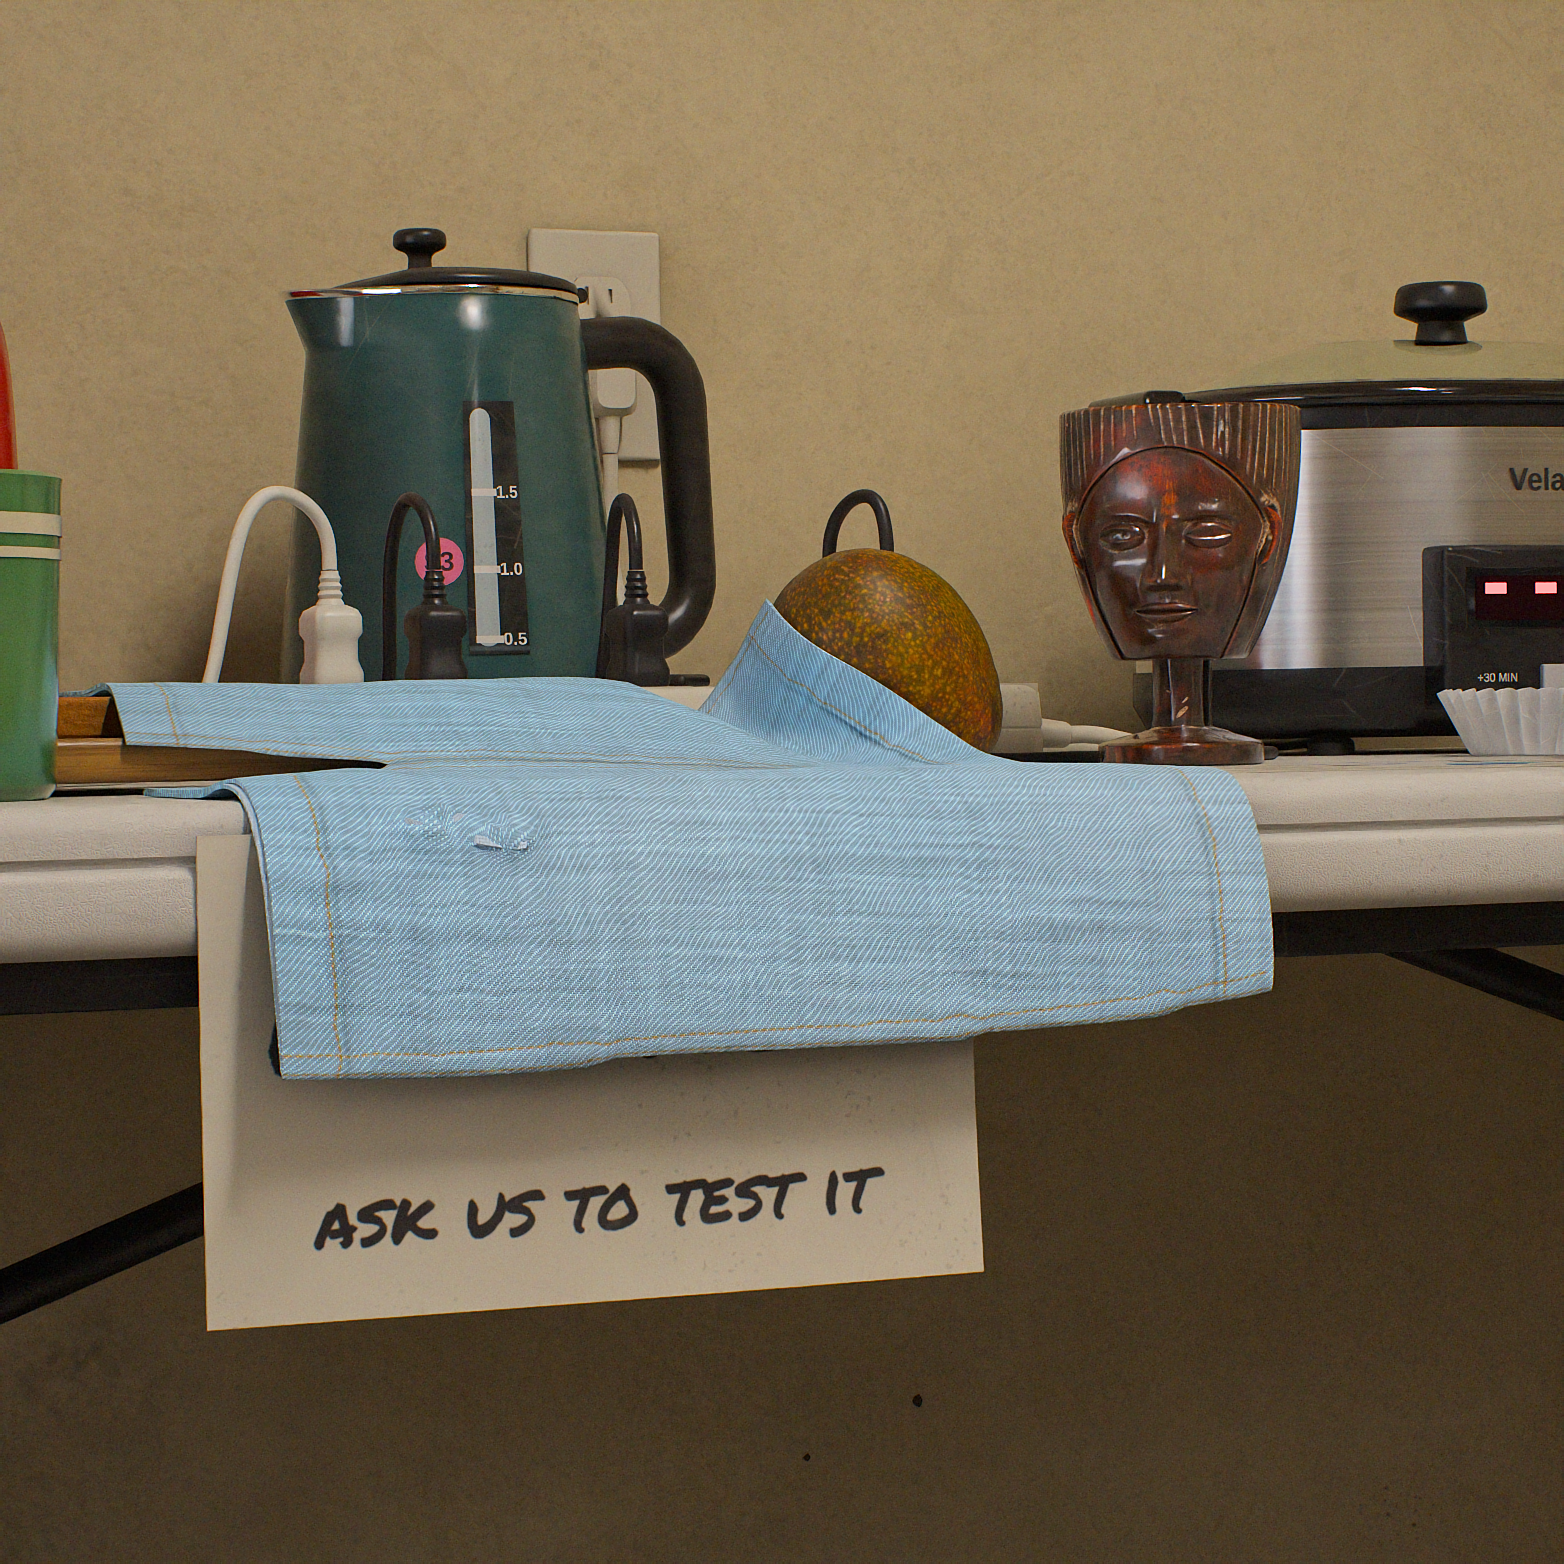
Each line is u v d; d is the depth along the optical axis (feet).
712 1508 6.683
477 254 6.496
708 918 3.709
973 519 6.870
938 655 4.706
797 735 4.733
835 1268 3.810
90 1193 6.245
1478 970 5.588
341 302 5.722
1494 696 5.505
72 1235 6.233
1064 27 6.936
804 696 4.720
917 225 6.822
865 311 6.783
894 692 4.698
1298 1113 7.146
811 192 6.740
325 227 6.390
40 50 6.199
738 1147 3.780
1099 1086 6.980
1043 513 6.926
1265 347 7.106
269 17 6.349
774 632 4.745
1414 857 4.107
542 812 3.705
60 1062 6.224
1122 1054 6.998
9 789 3.797
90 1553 6.249
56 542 3.860
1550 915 4.244
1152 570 4.918
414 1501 6.468
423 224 6.458
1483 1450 7.313
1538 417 5.948
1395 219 7.216
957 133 6.852
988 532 6.882
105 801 3.745
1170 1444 7.043
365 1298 3.630
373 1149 3.638
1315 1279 7.163
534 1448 6.552
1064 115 6.937
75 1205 6.235
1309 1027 7.154
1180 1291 7.049
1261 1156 7.115
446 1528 6.490
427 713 4.235
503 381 5.699
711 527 6.096
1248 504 4.932
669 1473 6.651
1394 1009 7.228
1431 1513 7.268
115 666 6.255
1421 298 6.265
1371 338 7.197
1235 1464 7.098
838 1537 6.779
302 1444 6.389
